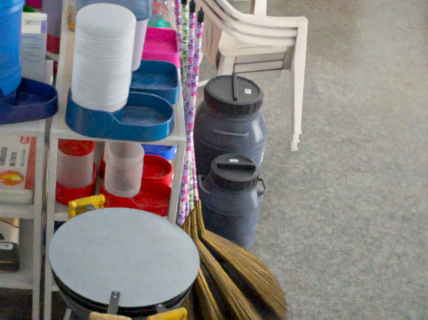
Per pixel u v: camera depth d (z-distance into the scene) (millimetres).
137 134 3172
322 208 4620
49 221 3387
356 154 5047
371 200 4725
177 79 3430
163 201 3511
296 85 4775
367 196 4748
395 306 4102
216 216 4063
